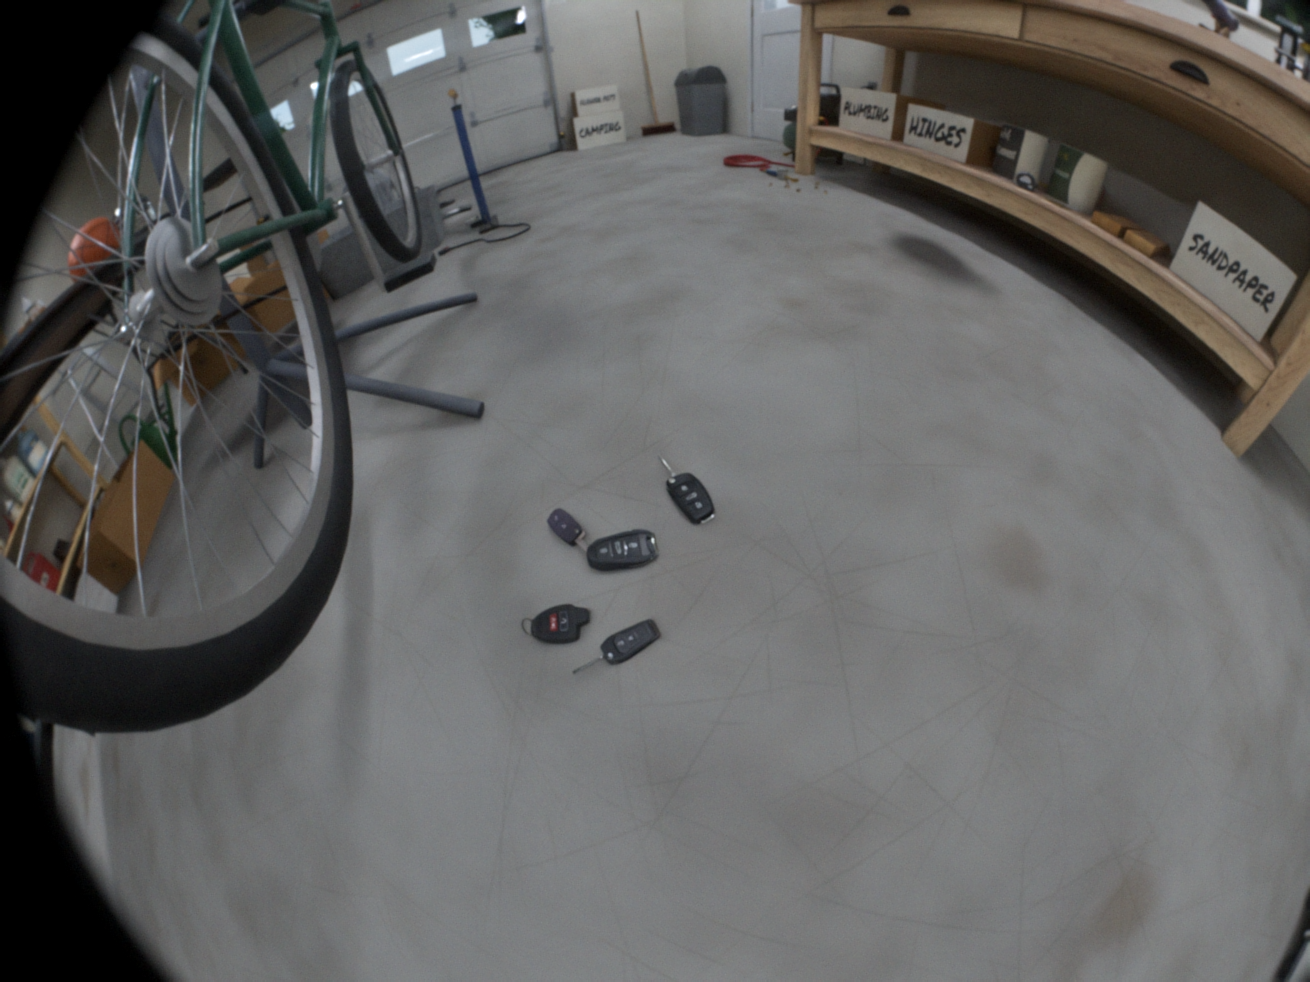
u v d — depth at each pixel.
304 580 0.237
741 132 2.623
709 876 0.269
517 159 2.658
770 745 0.343
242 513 0.494
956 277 0.923
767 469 0.536
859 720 0.354
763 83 2.124
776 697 0.371
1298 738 0.190
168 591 0.356
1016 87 0.949
